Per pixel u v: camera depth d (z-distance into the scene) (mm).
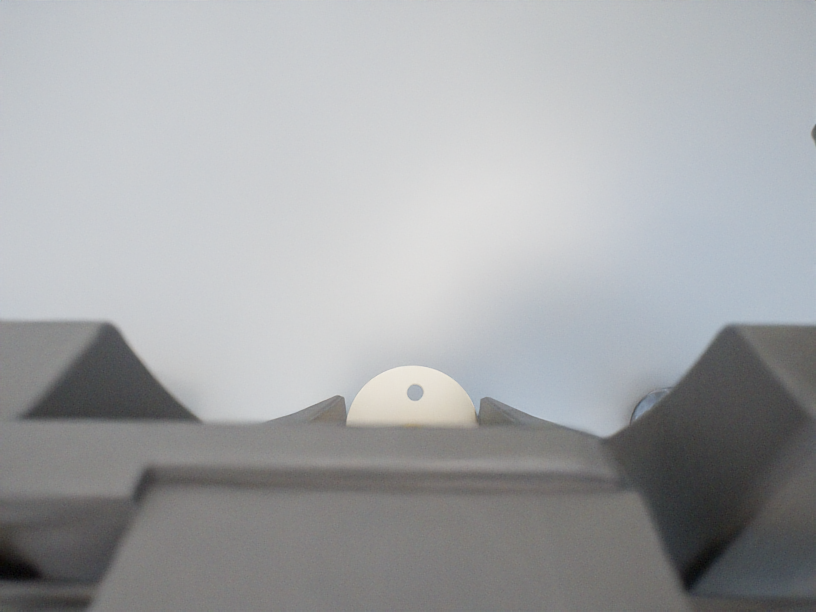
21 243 223
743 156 216
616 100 221
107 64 230
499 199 218
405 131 222
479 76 224
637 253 214
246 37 229
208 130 225
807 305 210
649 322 211
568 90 222
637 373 209
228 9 230
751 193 215
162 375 215
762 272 212
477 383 211
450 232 217
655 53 222
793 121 217
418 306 215
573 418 208
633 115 220
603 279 213
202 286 219
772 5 222
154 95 227
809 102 218
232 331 216
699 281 212
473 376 211
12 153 227
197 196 222
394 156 221
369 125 223
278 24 229
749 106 218
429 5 227
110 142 226
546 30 225
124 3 232
